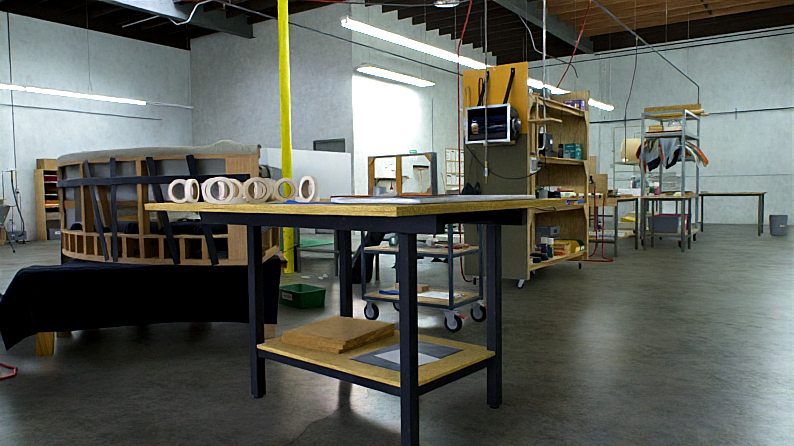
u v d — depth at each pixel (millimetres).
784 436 2281
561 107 6294
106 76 13673
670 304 4835
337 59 12631
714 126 14743
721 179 14720
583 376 3034
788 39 13778
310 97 13131
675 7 13126
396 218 2143
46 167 12306
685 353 3423
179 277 3792
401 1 12884
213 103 15022
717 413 2519
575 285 5827
